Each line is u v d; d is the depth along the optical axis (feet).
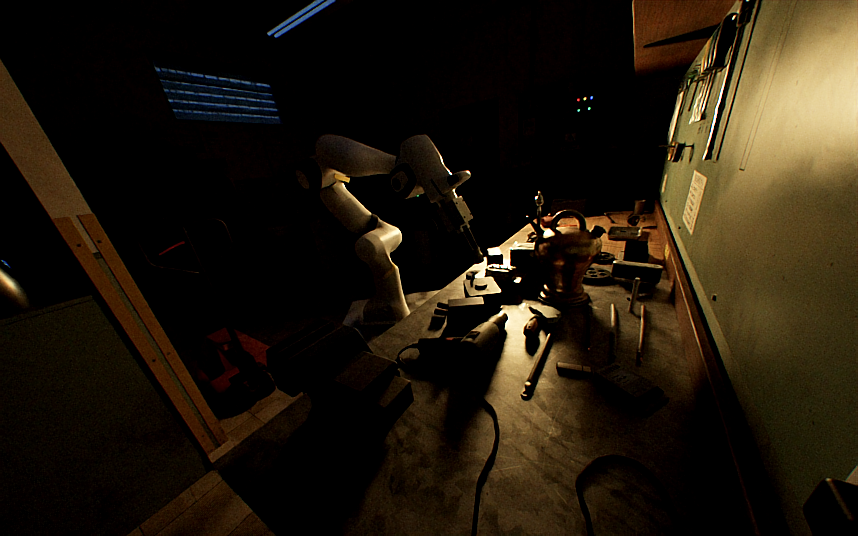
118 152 8.202
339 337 1.742
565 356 2.166
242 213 12.062
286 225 12.847
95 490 3.804
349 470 1.521
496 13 11.395
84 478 3.705
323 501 1.389
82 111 8.490
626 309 2.680
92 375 3.642
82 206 3.371
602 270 3.446
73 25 8.155
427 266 13.554
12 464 3.224
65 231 3.289
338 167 2.983
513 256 3.610
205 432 4.766
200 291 10.283
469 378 2.064
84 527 3.765
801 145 1.085
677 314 2.448
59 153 8.251
